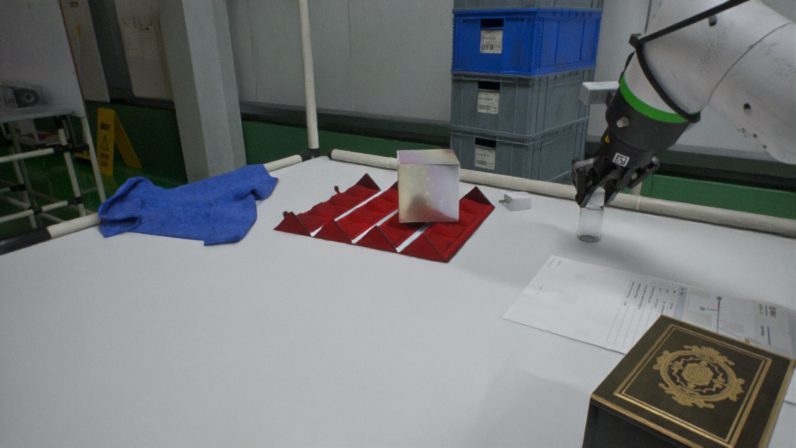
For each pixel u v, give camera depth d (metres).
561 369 0.523
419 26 3.035
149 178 4.652
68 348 0.567
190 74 3.571
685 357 0.374
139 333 0.594
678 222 0.904
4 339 0.585
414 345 0.565
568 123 2.230
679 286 0.680
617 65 2.504
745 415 0.318
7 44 2.758
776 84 0.475
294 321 0.614
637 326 0.592
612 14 2.446
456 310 0.634
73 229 0.891
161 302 0.660
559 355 0.545
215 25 3.766
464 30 2.053
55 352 0.560
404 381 0.508
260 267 0.753
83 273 0.741
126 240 0.855
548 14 1.887
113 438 0.442
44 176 4.755
